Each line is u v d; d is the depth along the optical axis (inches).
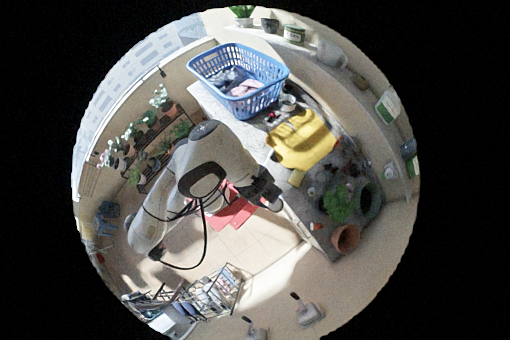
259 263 60.73
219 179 13.31
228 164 13.28
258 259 61.09
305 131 33.25
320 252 38.67
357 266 19.48
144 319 28.16
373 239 21.57
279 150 32.96
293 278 35.83
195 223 65.87
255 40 27.68
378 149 22.23
